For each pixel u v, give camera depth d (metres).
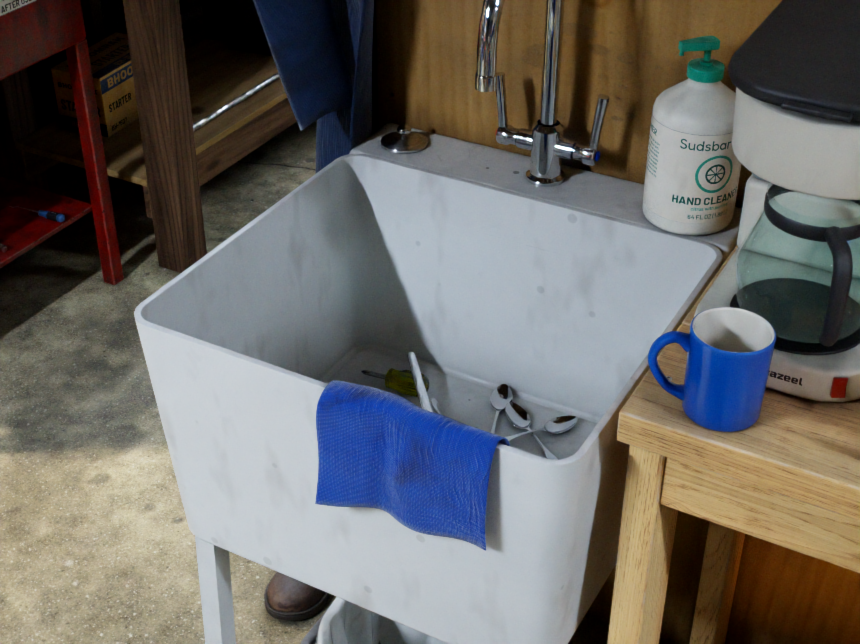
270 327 1.740
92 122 2.898
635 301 1.701
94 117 2.900
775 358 1.269
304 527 1.524
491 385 1.881
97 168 2.956
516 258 1.763
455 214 1.780
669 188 1.599
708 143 1.551
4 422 2.690
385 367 1.921
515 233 1.746
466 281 1.822
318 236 1.796
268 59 3.687
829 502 1.197
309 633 1.879
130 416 2.708
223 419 1.485
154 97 2.923
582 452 1.276
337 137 1.962
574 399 1.822
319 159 2.006
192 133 3.035
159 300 1.516
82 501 2.489
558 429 1.799
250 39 3.702
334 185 1.803
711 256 1.610
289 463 1.469
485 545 1.347
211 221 3.395
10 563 2.349
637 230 1.652
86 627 2.222
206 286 1.592
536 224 1.723
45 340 2.939
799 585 1.970
